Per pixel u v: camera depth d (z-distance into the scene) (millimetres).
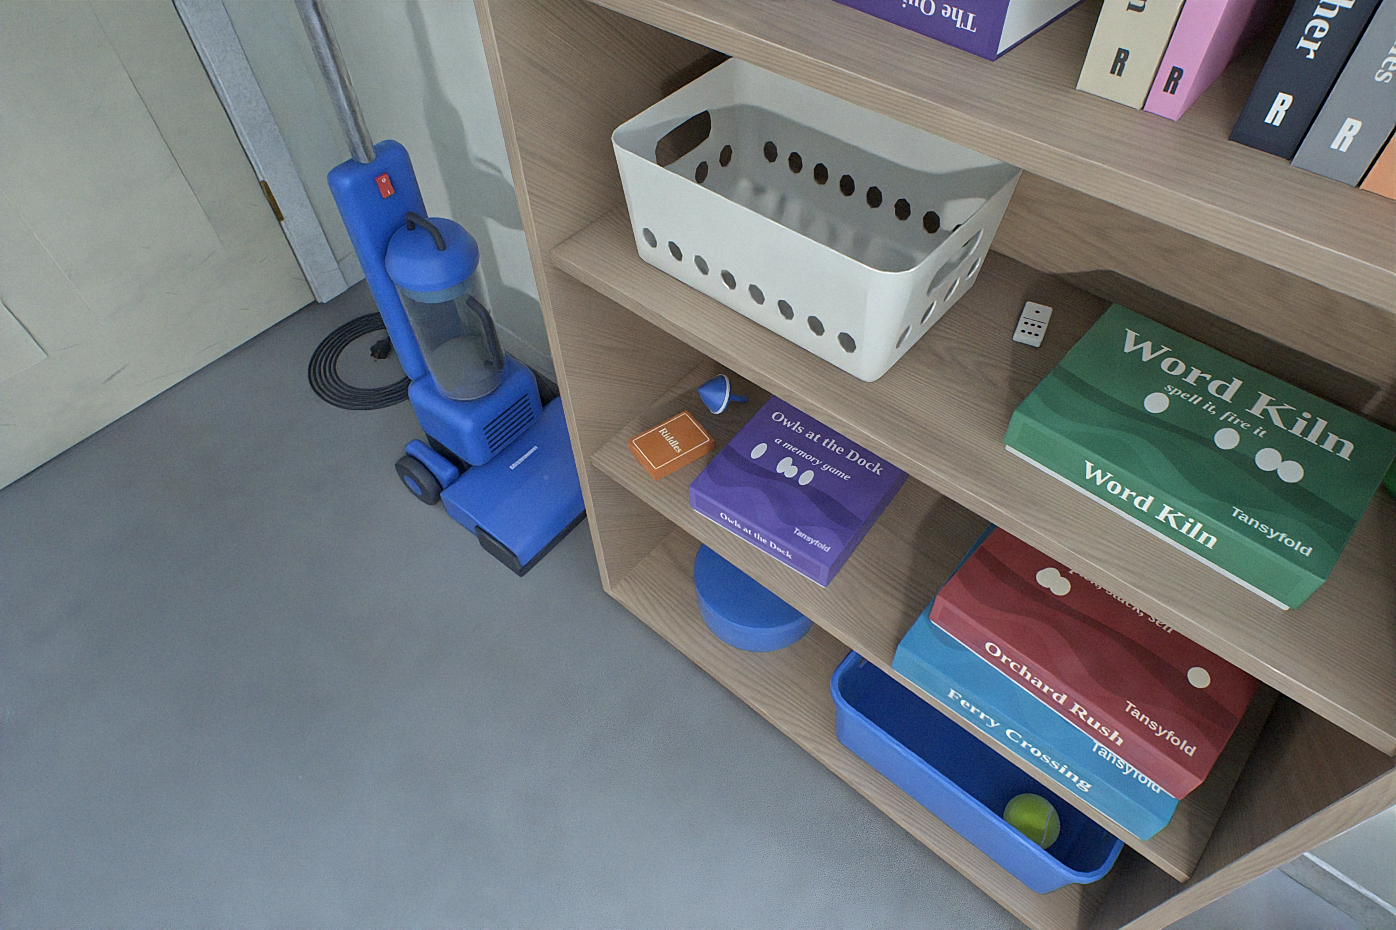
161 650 1389
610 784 1237
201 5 1433
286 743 1287
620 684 1331
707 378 1180
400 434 1662
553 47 730
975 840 1075
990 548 862
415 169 1586
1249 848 682
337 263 1887
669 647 1368
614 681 1334
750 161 896
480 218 1534
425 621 1408
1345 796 571
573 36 740
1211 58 444
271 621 1416
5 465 1574
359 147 1155
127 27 1380
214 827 1214
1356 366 676
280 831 1209
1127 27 442
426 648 1378
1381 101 388
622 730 1286
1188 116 458
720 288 771
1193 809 812
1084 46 508
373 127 1595
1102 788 778
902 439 688
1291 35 398
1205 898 756
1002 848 1027
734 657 1270
